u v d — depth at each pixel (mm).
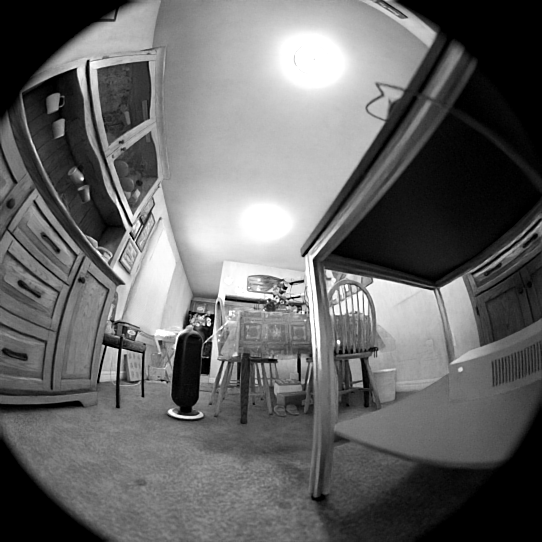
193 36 446
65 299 457
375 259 570
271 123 1360
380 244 492
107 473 150
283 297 1982
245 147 1613
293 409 1183
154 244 2118
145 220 1765
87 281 598
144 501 120
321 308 453
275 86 1002
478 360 192
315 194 2163
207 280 4575
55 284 384
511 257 279
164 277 2678
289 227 2773
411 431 189
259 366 2903
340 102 1065
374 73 681
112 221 1034
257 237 3020
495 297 380
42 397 207
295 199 2265
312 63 719
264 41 578
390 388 1035
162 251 2448
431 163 221
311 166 1795
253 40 567
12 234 148
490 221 272
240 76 906
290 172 1893
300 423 877
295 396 1325
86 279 592
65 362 402
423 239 441
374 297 1869
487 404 99
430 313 1109
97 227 948
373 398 1116
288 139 1515
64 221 396
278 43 593
